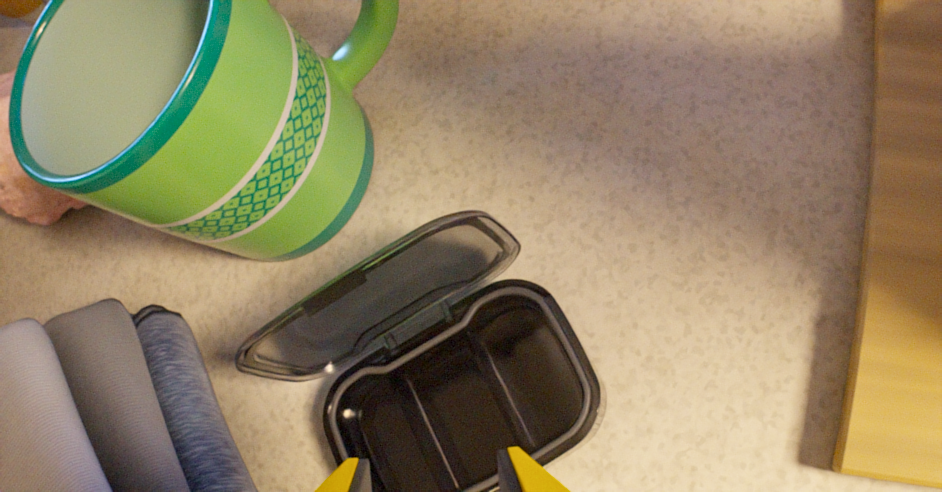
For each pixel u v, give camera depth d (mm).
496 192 277
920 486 204
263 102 222
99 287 336
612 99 270
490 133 283
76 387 237
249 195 239
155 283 324
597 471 241
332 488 121
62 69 242
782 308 233
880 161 215
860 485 211
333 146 264
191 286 316
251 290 304
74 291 342
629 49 272
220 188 228
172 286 320
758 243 240
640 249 253
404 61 305
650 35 271
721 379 234
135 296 326
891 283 206
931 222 205
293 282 298
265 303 300
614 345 249
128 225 338
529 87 283
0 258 371
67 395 222
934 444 191
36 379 216
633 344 247
